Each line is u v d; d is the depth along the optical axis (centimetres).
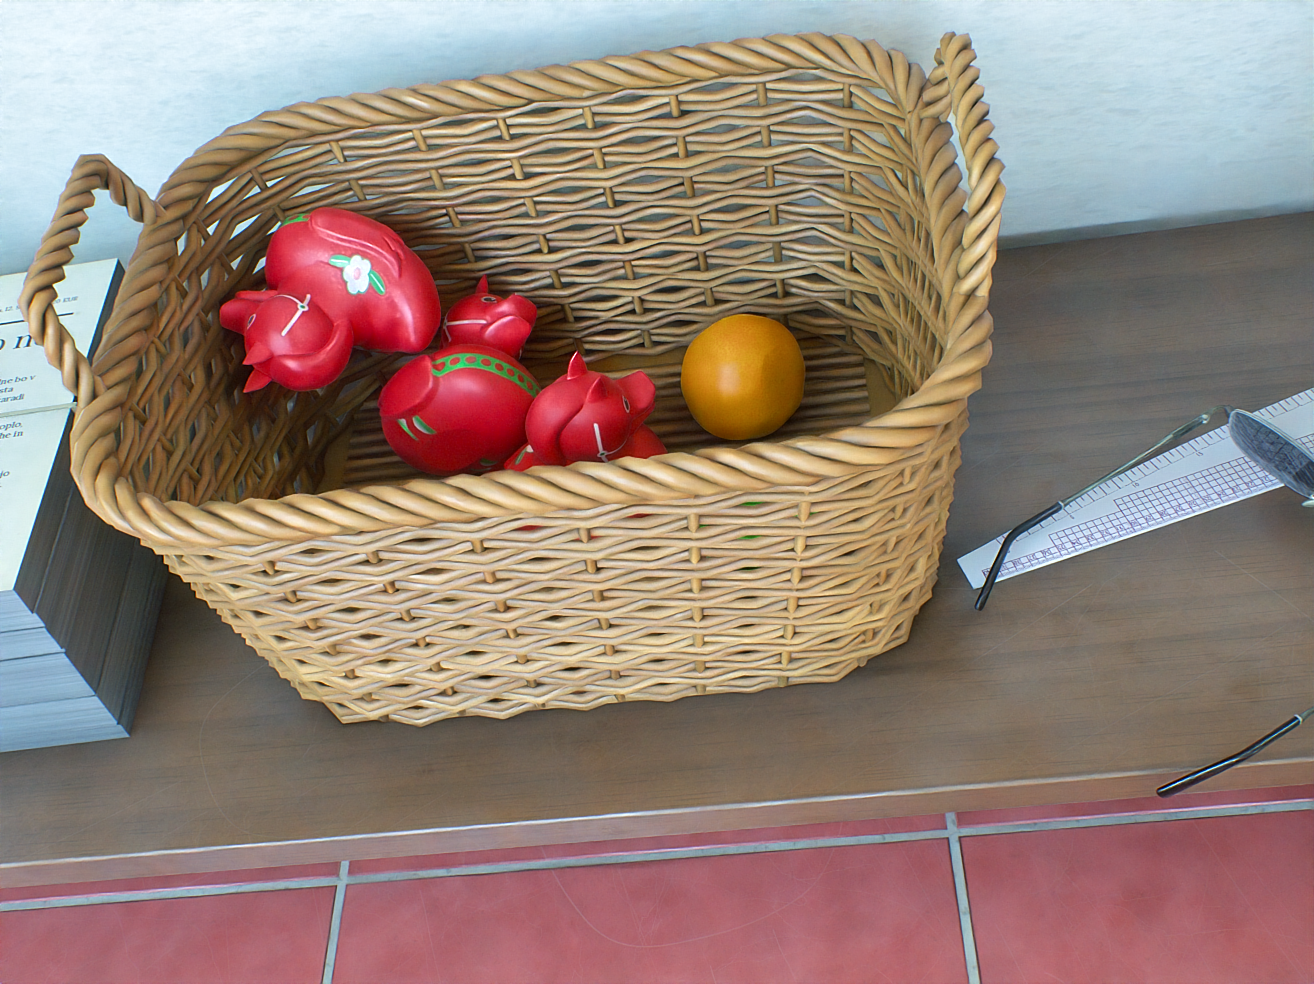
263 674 70.0
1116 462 70.1
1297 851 76.2
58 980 82.8
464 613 58.7
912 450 52.8
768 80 68.3
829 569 57.2
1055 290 78.3
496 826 62.8
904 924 77.0
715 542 55.0
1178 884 76.1
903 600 62.8
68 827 66.1
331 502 52.9
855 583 58.5
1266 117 76.4
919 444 52.8
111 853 64.9
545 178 72.1
